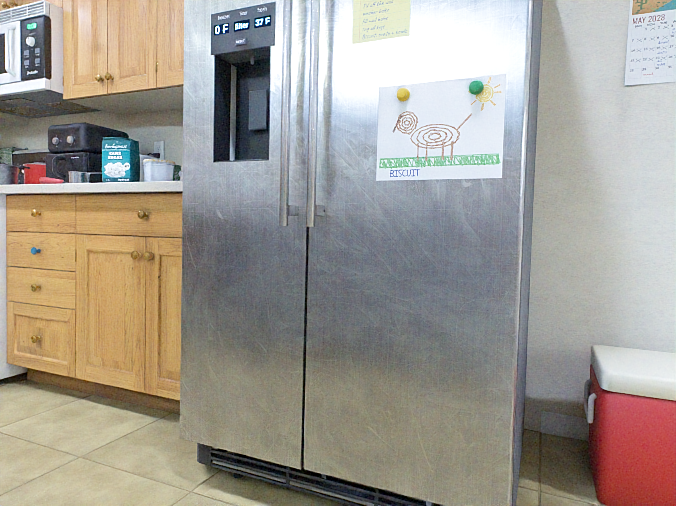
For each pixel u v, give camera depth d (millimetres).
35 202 2044
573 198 1732
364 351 1123
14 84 2363
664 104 1612
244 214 1251
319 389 1175
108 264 1878
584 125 1711
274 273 1219
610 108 1677
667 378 1253
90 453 1543
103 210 1879
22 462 1477
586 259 1721
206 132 1294
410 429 1082
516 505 1309
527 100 980
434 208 1045
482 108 997
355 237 1124
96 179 2220
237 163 1255
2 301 2136
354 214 1123
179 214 1721
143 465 1474
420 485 1077
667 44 1603
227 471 1449
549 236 1769
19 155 2836
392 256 1088
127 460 1503
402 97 1050
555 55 1743
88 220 1915
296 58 1174
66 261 1975
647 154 1636
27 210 2067
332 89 1137
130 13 2157
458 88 1016
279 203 1206
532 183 1474
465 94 1010
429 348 1059
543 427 1788
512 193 978
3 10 2379
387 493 1268
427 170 1048
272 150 1210
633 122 1650
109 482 1373
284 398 1217
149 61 2118
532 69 1095
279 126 1200
